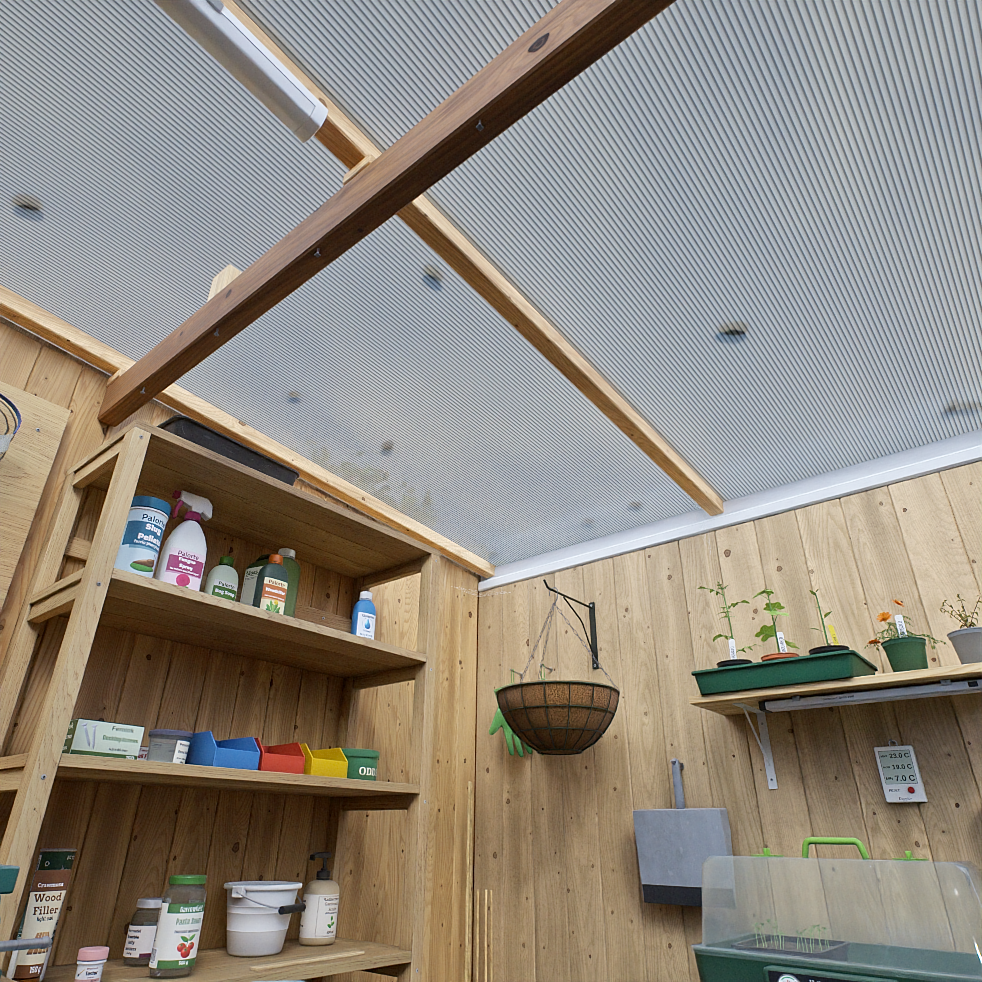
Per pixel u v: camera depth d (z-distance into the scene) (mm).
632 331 1573
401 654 1798
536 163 1226
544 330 1533
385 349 1680
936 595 1684
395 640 2286
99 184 1322
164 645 1680
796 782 1735
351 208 1142
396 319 1588
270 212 1353
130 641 1620
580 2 895
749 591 1993
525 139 1189
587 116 1147
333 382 1804
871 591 1782
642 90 1104
